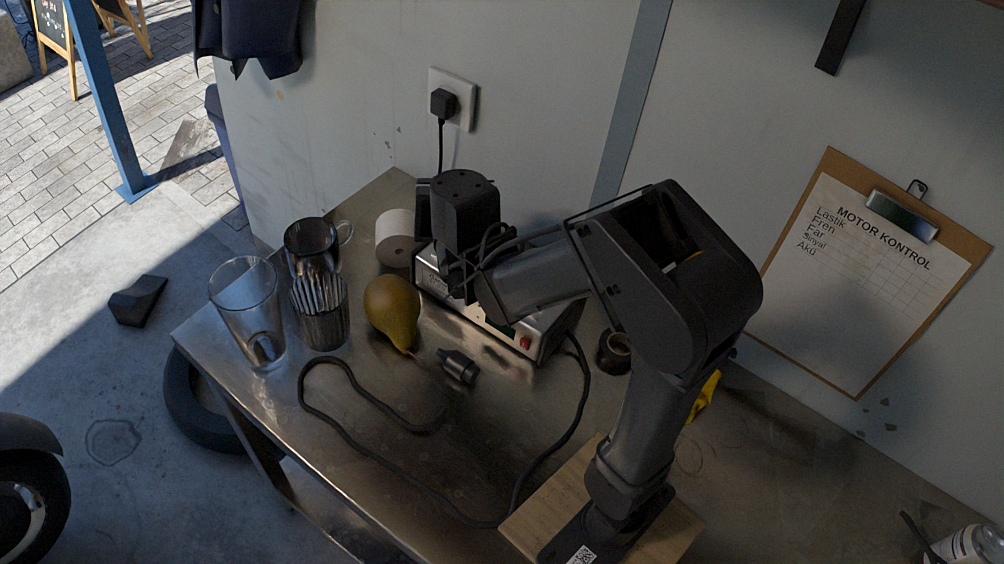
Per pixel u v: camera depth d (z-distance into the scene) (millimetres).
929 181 531
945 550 602
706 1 580
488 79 835
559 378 821
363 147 1115
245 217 1970
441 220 615
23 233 1828
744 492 724
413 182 1059
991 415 617
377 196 1028
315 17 970
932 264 570
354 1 892
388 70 946
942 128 491
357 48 957
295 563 1262
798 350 768
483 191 605
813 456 763
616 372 835
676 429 494
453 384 801
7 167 2061
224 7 865
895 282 615
